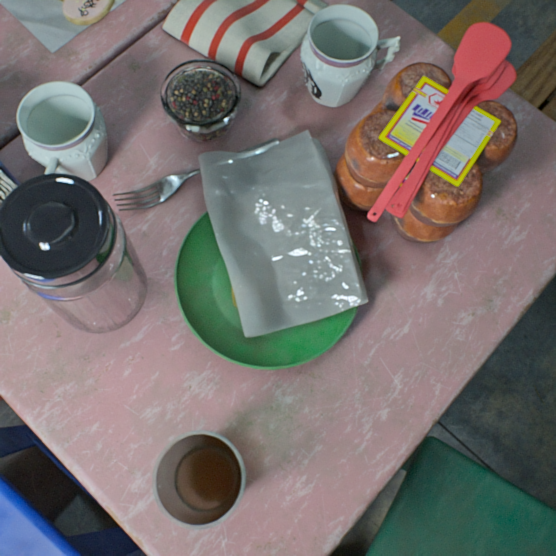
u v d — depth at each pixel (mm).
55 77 701
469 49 550
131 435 573
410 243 647
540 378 1332
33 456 1244
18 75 700
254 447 573
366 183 589
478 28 548
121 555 900
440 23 1644
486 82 580
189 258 613
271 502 558
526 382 1328
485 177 677
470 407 1306
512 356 1346
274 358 582
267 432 578
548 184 676
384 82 714
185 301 595
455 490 823
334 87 648
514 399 1315
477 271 639
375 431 582
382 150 558
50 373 590
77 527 1203
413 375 601
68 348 598
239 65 693
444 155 557
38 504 1214
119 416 578
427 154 551
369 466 571
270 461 569
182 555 541
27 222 439
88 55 713
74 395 583
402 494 823
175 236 641
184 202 654
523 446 1283
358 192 614
